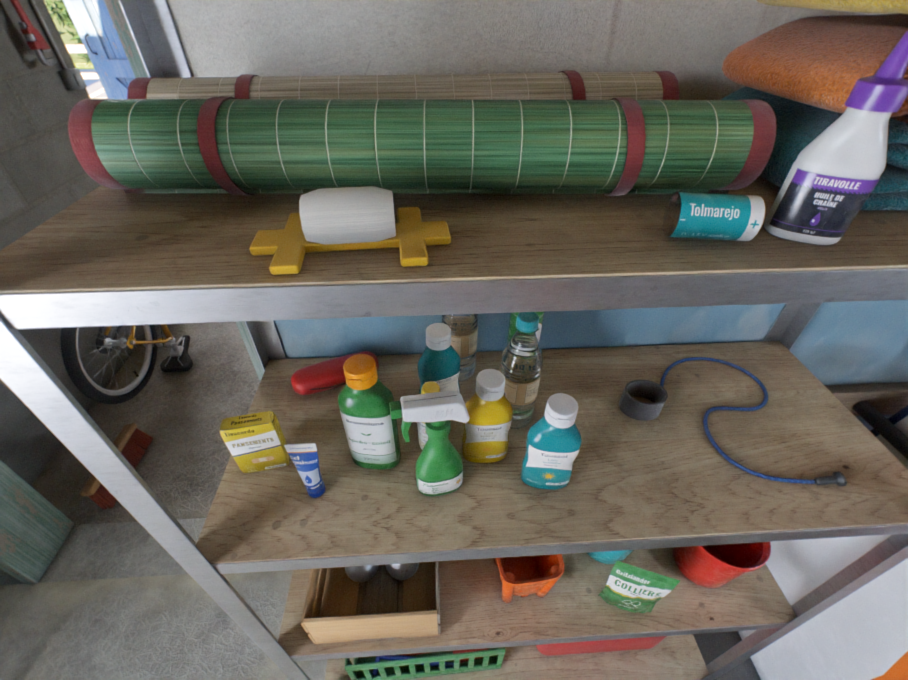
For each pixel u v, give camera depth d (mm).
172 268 305
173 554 521
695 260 316
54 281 292
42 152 1819
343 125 350
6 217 1653
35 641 1313
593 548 586
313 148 354
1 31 1660
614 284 305
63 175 1920
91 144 352
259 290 291
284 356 850
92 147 352
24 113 1743
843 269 311
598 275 302
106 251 324
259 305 299
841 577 779
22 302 287
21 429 1684
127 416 1986
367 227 308
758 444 697
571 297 310
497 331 845
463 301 307
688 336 884
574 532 585
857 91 282
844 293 322
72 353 1553
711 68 572
